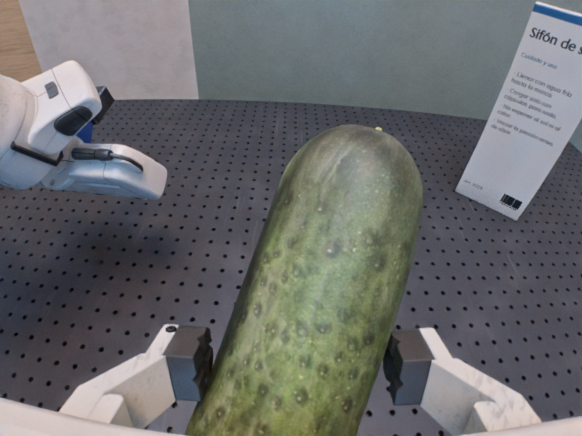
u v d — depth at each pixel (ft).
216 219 1.604
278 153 2.063
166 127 2.273
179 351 0.279
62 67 0.815
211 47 2.748
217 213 1.636
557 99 1.237
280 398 0.252
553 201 1.843
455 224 1.646
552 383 1.009
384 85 2.946
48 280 1.277
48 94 0.762
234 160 1.987
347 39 2.663
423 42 2.629
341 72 2.880
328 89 3.006
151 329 1.159
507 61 2.660
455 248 1.520
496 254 1.497
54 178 0.963
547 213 1.750
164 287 1.299
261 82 2.980
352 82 2.944
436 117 2.603
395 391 0.278
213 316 1.217
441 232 1.598
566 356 1.085
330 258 0.278
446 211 1.720
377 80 2.915
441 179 1.940
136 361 0.261
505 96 1.393
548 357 1.089
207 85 3.010
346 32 2.620
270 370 0.261
